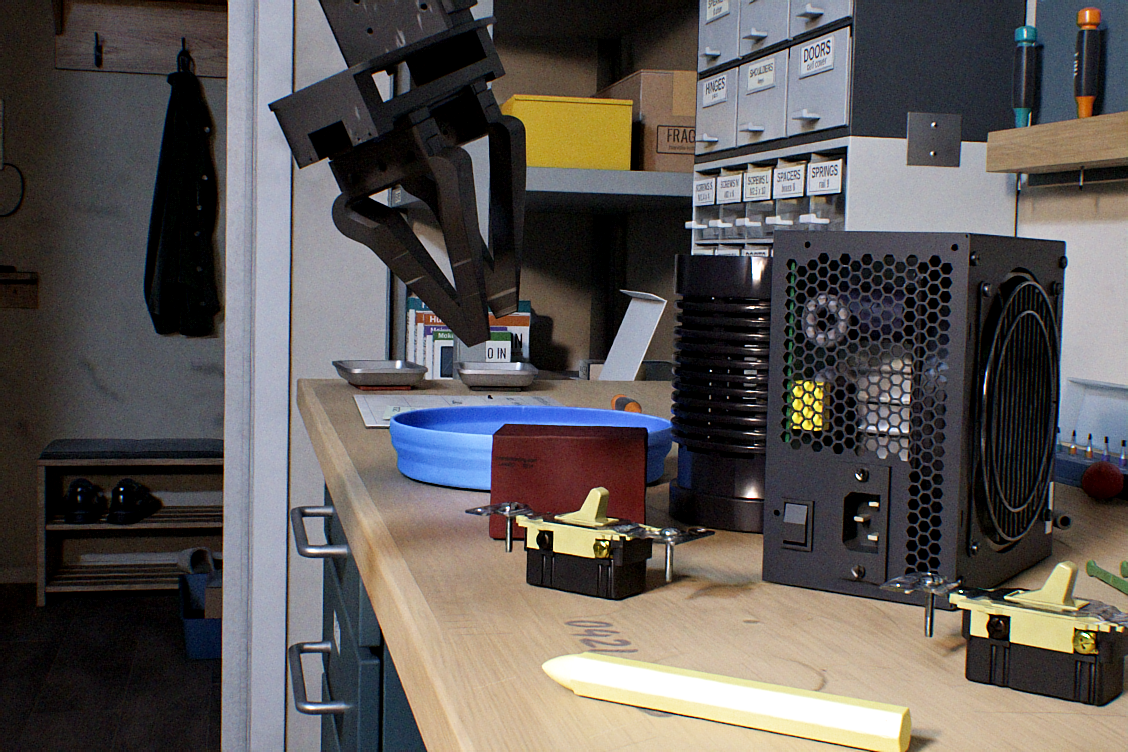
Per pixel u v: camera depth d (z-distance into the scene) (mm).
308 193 2538
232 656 2689
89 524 4314
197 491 4698
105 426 4619
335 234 2553
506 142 602
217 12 4590
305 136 514
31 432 4570
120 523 4310
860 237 612
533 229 2632
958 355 591
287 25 2496
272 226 2514
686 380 790
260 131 2499
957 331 591
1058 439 1008
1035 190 1264
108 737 3166
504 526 720
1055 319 694
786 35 1389
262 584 2553
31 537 4592
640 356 1790
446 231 549
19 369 4549
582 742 426
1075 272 1203
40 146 4517
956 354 592
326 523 1557
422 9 552
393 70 576
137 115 4575
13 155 4502
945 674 507
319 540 2584
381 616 658
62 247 4553
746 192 1493
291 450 2562
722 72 1573
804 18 1345
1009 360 651
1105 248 1161
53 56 4508
